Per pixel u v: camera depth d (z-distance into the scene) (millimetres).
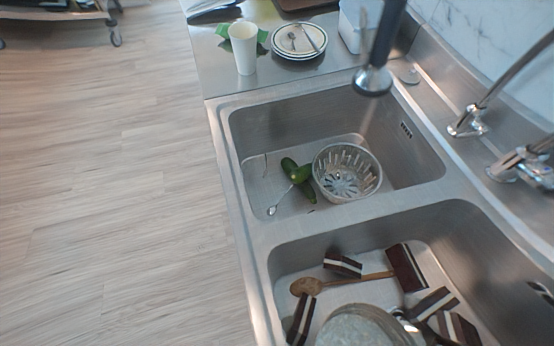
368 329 789
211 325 1342
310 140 1134
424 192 732
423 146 839
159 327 1347
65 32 2610
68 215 1668
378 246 897
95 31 2627
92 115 2085
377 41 485
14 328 1396
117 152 1900
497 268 716
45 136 1987
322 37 1022
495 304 754
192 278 1456
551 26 675
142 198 1711
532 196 707
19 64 2372
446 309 773
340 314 808
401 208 711
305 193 992
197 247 1540
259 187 1041
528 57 633
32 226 1642
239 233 673
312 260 837
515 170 685
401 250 842
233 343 1302
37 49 2477
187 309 1382
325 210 713
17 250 1576
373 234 793
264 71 981
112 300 1417
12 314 1425
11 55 2423
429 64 913
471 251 765
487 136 785
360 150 989
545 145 639
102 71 2341
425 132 835
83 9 2330
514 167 685
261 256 657
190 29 1123
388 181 1038
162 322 1357
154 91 2205
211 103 907
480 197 722
